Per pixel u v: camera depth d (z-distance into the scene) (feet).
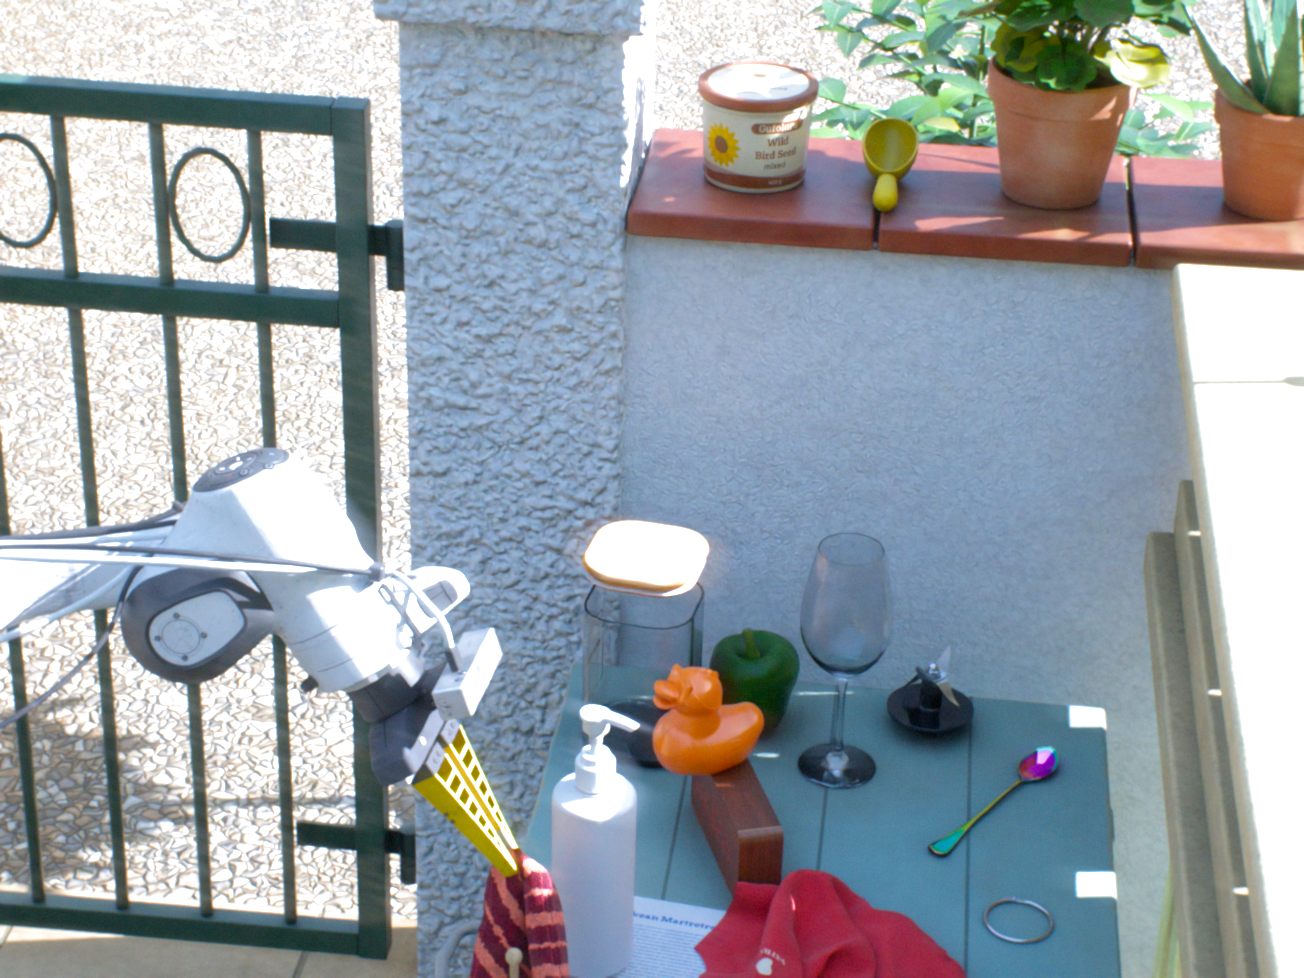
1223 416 6.822
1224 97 7.825
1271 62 7.841
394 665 6.391
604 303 8.034
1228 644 5.851
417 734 6.398
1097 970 7.129
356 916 10.070
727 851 7.370
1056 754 7.950
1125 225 7.835
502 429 8.275
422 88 7.787
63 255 8.368
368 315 8.300
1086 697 8.515
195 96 8.045
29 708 6.154
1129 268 7.821
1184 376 7.102
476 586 8.551
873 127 8.182
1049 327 7.937
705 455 8.280
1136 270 7.825
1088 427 8.079
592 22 7.568
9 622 6.634
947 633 8.467
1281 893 5.062
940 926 7.274
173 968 9.786
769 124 7.877
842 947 7.024
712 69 8.064
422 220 7.980
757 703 7.950
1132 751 8.586
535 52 7.693
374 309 8.354
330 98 8.055
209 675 6.340
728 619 8.544
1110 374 7.988
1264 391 6.955
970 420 8.113
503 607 8.576
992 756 8.001
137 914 9.521
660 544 7.774
